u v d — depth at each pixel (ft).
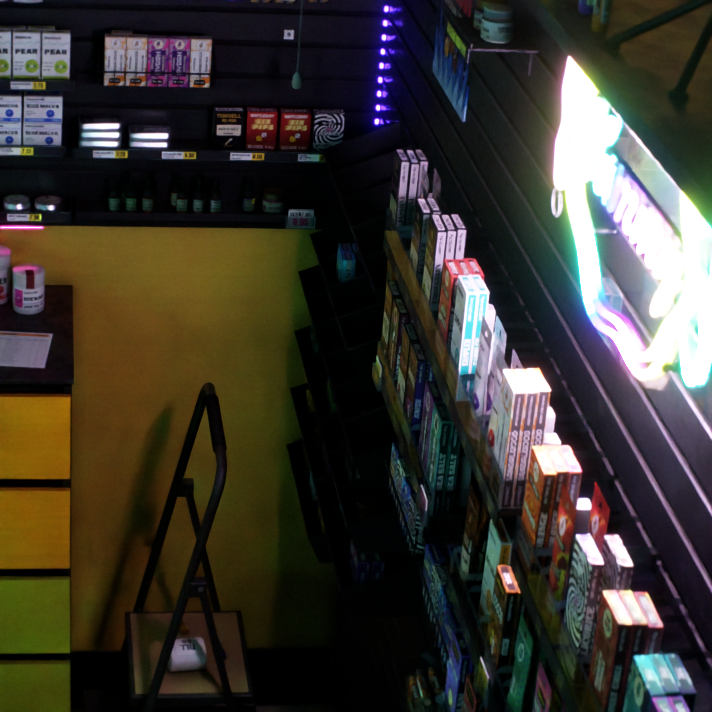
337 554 12.468
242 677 13.350
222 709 15.605
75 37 13.328
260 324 14.579
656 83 5.362
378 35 13.593
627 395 7.848
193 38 13.078
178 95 13.582
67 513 13.245
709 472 6.846
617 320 7.353
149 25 13.314
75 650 15.700
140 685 13.162
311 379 13.963
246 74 13.639
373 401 12.525
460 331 8.595
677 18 6.061
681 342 6.577
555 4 6.088
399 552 11.957
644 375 6.979
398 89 13.114
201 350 14.607
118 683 14.404
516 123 9.756
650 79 5.393
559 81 8.516
